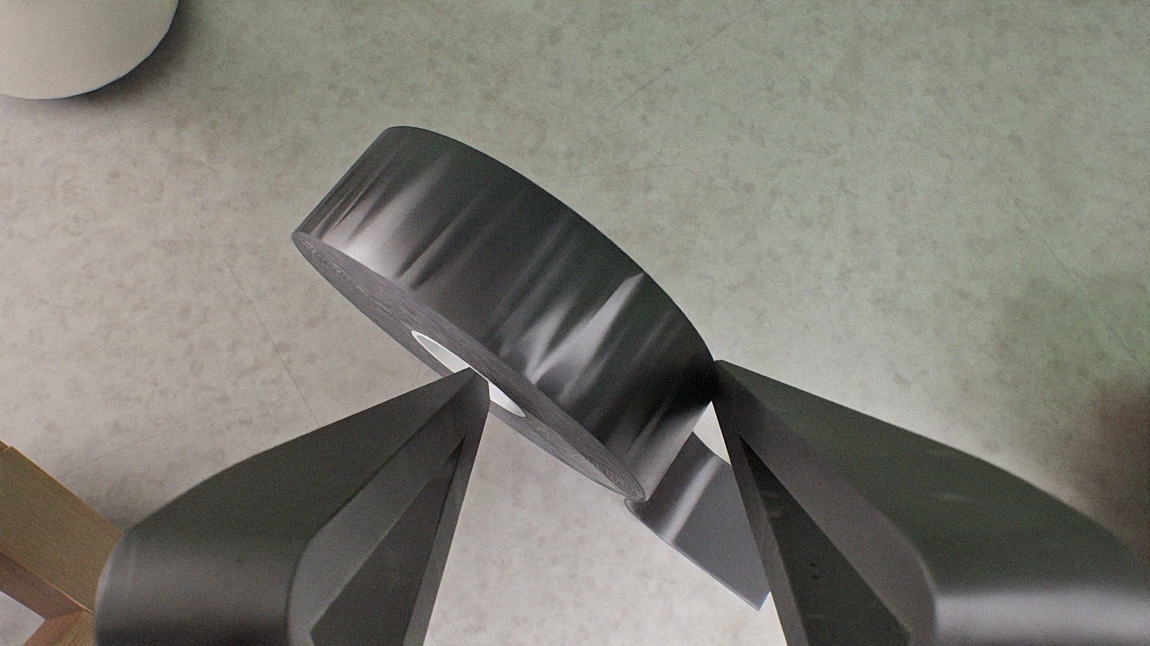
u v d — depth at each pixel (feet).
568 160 0.670
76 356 0.599
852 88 0.708
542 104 0.683
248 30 0.684
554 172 0.667
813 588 0.350
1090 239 0.681
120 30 0.607
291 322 0.616
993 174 0.693
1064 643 0.219
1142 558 0.609
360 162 0.421
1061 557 0.224
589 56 0.700
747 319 0.641
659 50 0.706
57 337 0.602
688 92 0.696
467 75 0.686
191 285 0.619
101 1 0.577
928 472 0.280
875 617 0.339
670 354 0.384
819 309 0.648
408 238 0.359
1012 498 0.255
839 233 0.668
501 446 0.600
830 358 0.637
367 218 0.374
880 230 0.671
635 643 0.568
